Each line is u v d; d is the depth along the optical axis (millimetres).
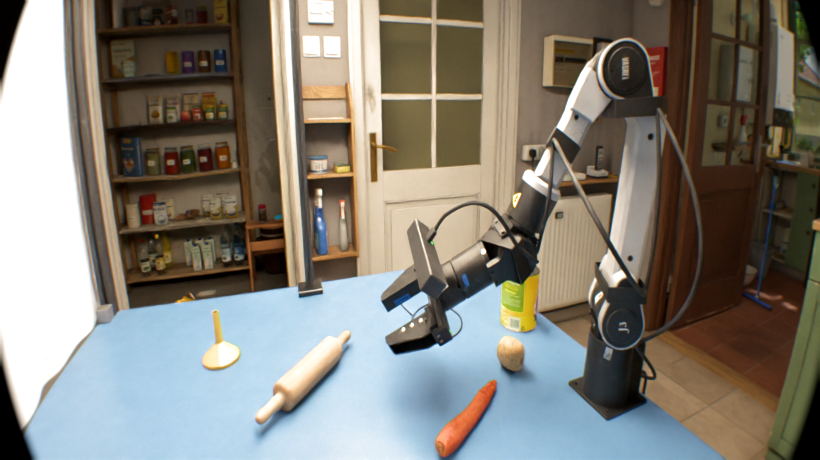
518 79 2121
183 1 2989
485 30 2101
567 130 498
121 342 711
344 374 641
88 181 742
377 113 1989
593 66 506
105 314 774
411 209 2161
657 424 509
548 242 2298
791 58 2643
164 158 3169
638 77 441
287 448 493
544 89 2210
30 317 545
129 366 640
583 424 522
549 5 2119
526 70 2147
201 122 2954
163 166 3178
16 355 471
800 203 2865
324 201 1907
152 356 674
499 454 482
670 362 2085
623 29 2327
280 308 861
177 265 3301
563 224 2312
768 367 1927
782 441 1250
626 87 447
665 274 2328
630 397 556
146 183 3154
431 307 543
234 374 636
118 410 535
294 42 823
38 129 594
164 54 3017
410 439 510
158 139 3125
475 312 835
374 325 789
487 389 572
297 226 1873
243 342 730
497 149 2248
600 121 2374
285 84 1749
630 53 438
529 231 539
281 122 1891
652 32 2210
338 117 1853
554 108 2257
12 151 508
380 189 2072
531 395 585
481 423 534
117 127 2805
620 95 451
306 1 1706
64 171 682
